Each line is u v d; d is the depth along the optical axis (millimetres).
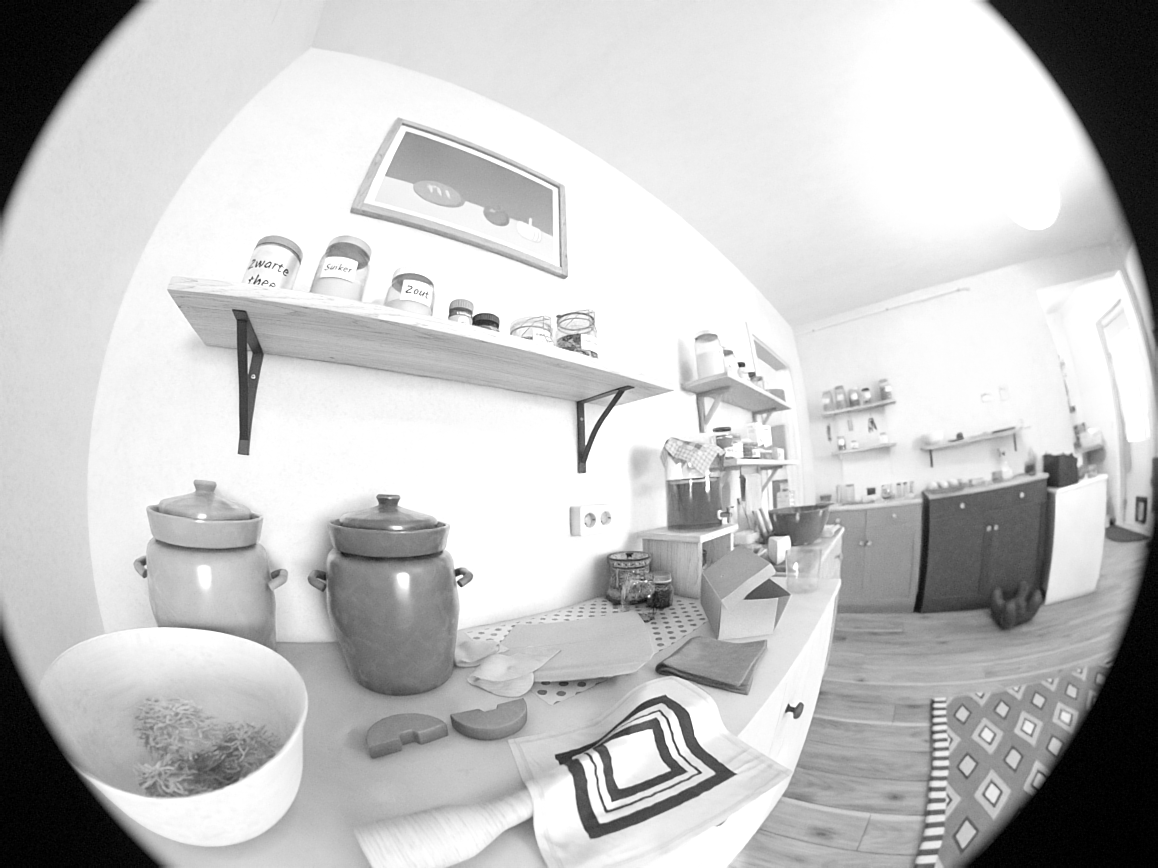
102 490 199
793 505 1358
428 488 635
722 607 513
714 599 566
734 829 272
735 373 1230
